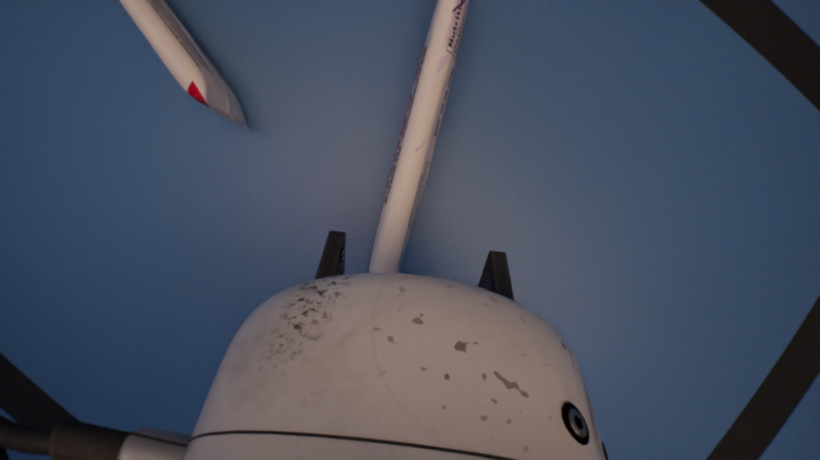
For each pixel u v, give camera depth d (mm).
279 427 57
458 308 74
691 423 213
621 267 209
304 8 201
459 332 70
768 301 210
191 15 200
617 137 205
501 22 202
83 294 208
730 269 209
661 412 213
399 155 166
